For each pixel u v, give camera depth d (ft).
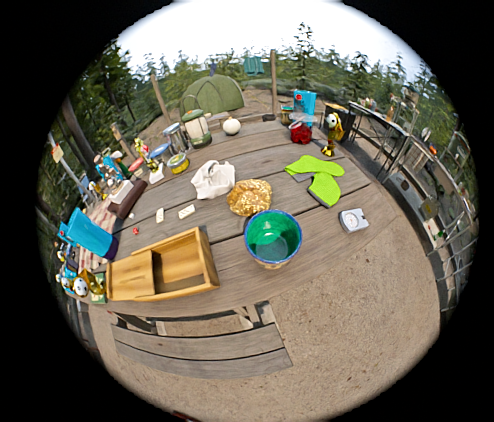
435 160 1.213
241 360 0.939
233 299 0.681
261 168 1.320
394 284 2.051
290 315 2.298
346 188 1.096
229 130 1.714
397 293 1.847
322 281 2.652
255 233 0.783
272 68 4.665
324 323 2.043
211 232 0.955
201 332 2.087
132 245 0.911
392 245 2.743
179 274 0.761
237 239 0.911
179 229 0.988
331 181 1.136
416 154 1.945
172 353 0.875
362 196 1.028
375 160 5.239
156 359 0.696
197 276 0.755
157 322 2.065
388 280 2.196
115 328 0.781
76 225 0.355
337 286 2.514
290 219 0.654
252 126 2.022
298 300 2.483
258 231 0.804
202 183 1.167
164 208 1.136
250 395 0.853
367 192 1.050
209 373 0.746
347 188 1.095
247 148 1.576
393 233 2.953
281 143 1.598
